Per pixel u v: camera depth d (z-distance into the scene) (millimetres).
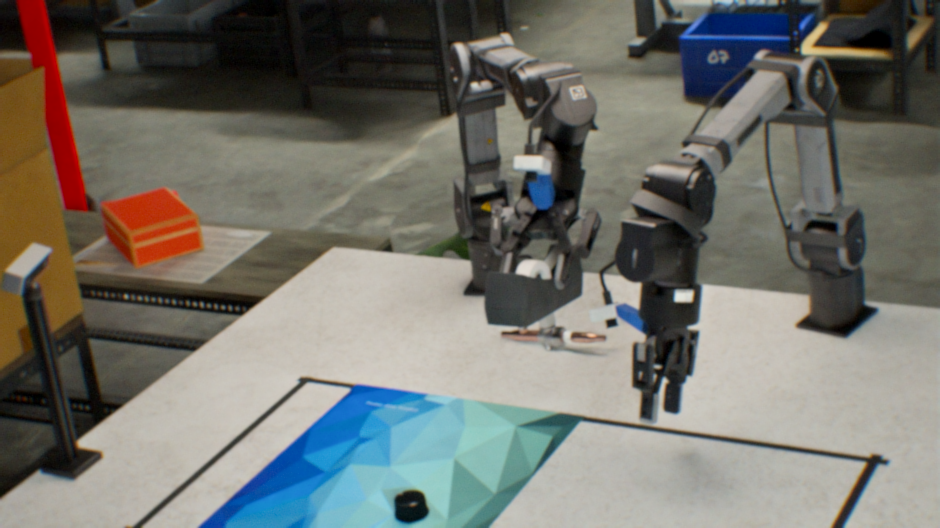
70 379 4690
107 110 6870
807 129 2352
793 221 2449
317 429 2395
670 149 5756
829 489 2109
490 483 2211
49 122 5290
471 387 2456
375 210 5560
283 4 6867
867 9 6533
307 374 2553
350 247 4087
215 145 6329
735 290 2646
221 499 2254
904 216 5039
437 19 6187
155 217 4142
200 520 2213
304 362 2591
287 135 6338
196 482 2302
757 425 2268
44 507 2289
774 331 2507
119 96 7024
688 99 6192
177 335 4867
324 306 2765
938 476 2109
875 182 5296
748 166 5536
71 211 4526
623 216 5279
